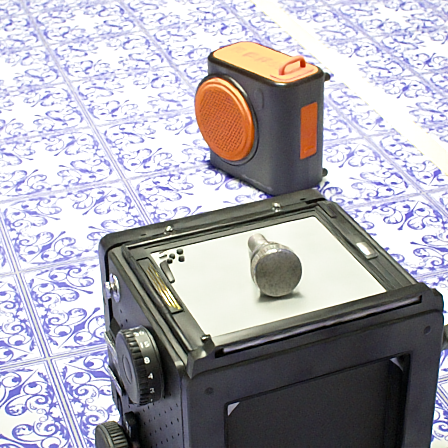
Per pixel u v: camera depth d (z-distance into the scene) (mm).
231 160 742
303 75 698
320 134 721
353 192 732
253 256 430
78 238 689
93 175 759
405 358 426
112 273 455
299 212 479
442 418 537
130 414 470
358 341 409
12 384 566
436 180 745
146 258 451
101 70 917
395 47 950
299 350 399
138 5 1052
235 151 733
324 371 409
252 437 426
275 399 422
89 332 605
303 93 694
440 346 427
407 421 440
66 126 827
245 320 414
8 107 859
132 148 793
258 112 707
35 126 828
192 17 1020
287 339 396
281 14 1022
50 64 931
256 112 709
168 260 447
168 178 754
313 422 436
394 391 440
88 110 850
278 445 434
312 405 431
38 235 693
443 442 522
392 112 837
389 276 434
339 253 452
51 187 746
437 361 430
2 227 702
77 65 928
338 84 883
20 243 685
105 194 736
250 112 712
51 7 1054
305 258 449
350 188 737
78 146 798
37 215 714
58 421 541
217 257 451
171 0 1062
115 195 735
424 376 431
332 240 461
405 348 420
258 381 399
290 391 423
